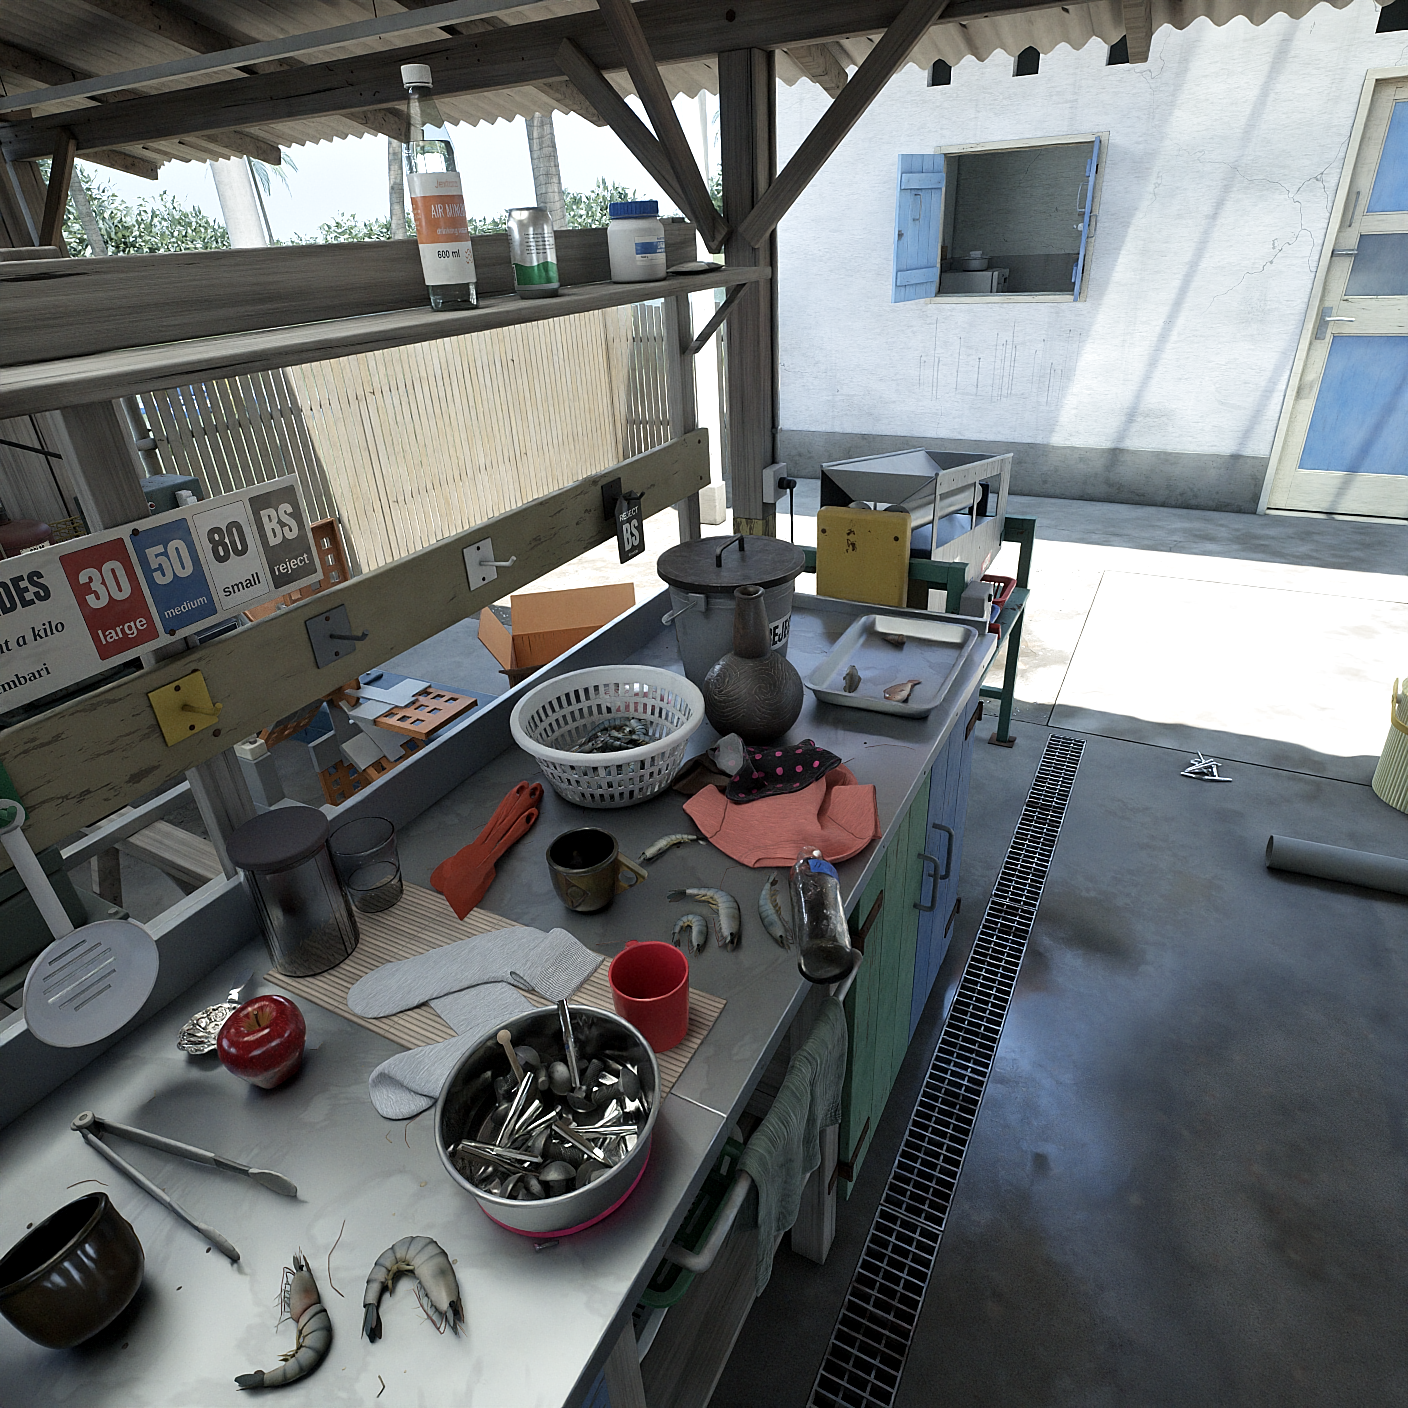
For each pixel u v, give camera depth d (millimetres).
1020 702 3230
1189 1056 1868
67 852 1614
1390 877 2227
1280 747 2882
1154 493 5158
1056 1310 1453
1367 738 2901
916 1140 1732
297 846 960
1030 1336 1422
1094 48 4416
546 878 1167
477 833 1263
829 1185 1446
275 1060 868
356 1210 780
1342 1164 1645
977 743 2999
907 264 4980
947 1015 2005
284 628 1043
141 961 918
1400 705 2527
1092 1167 1665
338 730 1920
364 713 1747
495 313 1045
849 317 5544
